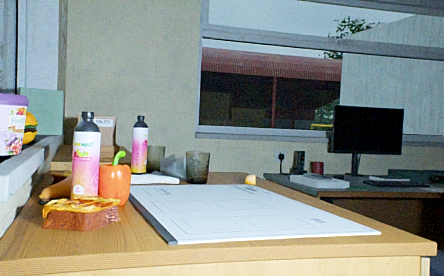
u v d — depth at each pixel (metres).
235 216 0.931
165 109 2.844
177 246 0.709
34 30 1.868
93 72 2.705
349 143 3.034
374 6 3.426
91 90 2.706
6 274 0.622
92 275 0.665
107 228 0.805
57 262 0.640
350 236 0.836
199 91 3.024
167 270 0.698
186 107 2.885
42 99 1.664
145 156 1.567
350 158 3.266
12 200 0.832
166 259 0.686
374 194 2.445
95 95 2.714
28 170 0.778
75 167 0.929
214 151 2.954
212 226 0.834
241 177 1.626
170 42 2.836
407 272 0.831
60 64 2.084
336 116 2.996
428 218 3.196
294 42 3.220
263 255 0.735
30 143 1.188
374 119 3.084
